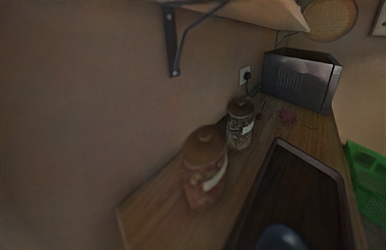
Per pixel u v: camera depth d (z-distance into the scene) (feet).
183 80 0.950
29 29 0.402
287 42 4.209
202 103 1.187
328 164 1.055
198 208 0.733
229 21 1.294
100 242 0.691
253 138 1.252
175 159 0.992
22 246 0.473
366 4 2.959
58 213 0.535
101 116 0.592
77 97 0.517
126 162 0.724
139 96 0.714
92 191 0.618
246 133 1.120
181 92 0.956
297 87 1.778
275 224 0.632
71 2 0.460
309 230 0.673
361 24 3.077
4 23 0.369
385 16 2.804
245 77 1.767
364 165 3.558
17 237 0.460
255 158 1.053
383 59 2.978
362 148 3.341
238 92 1.808
